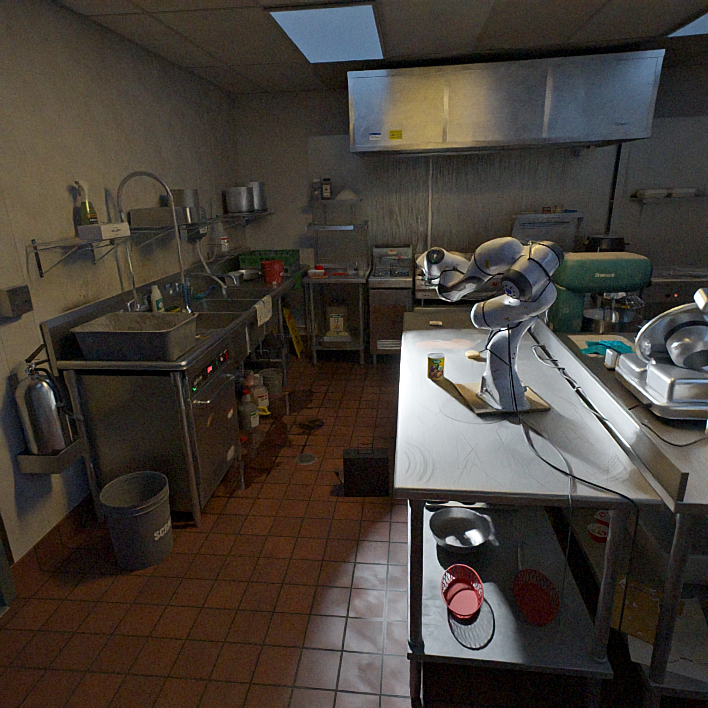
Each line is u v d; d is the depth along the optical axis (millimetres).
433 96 3770
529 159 4841
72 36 2654
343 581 2299
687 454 1562
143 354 2492
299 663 1918
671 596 1480
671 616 1499
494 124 3783
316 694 1803
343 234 5264
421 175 4994
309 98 4891
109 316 2791
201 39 3157
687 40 3635
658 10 2942
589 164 4798
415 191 5048
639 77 3591
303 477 3125
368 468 2847
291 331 5263
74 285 2657
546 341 2578
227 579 2335
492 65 3661
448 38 3289
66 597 2273
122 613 2174
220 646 2000
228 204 4583
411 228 5166
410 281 4573
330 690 1815
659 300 4530
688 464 1508
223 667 1914
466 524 2237
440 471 1501
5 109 2222
